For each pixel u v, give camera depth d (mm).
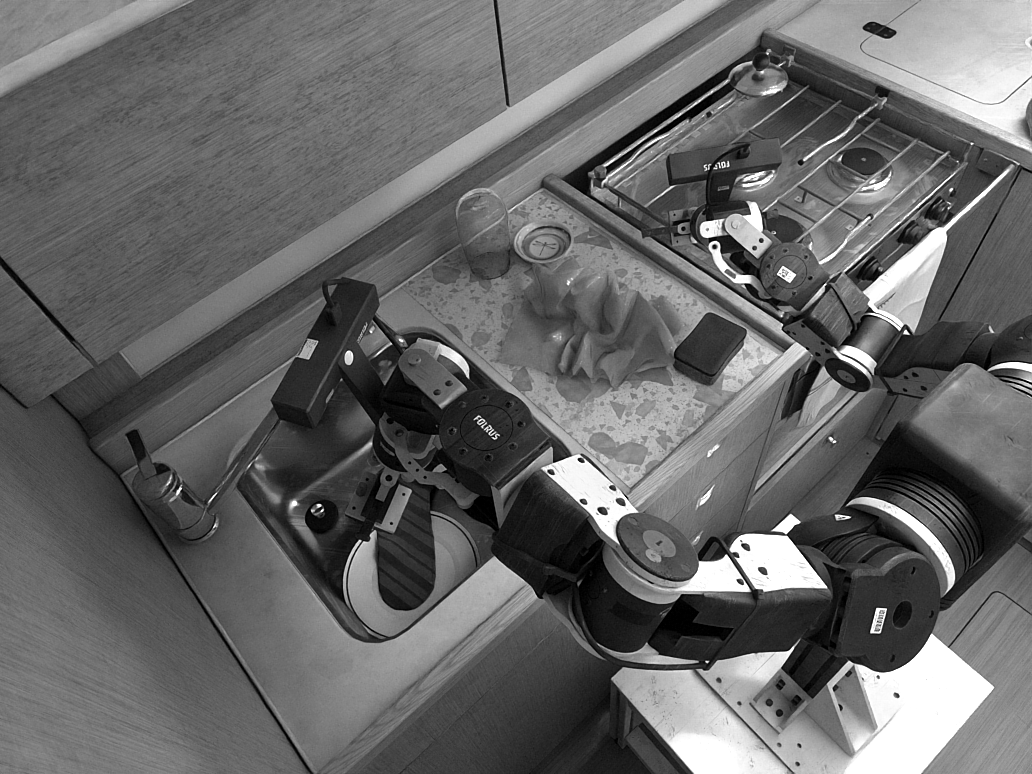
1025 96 1337
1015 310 1429
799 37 1498
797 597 516
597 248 1216
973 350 746
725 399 1034
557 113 1374
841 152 1352
